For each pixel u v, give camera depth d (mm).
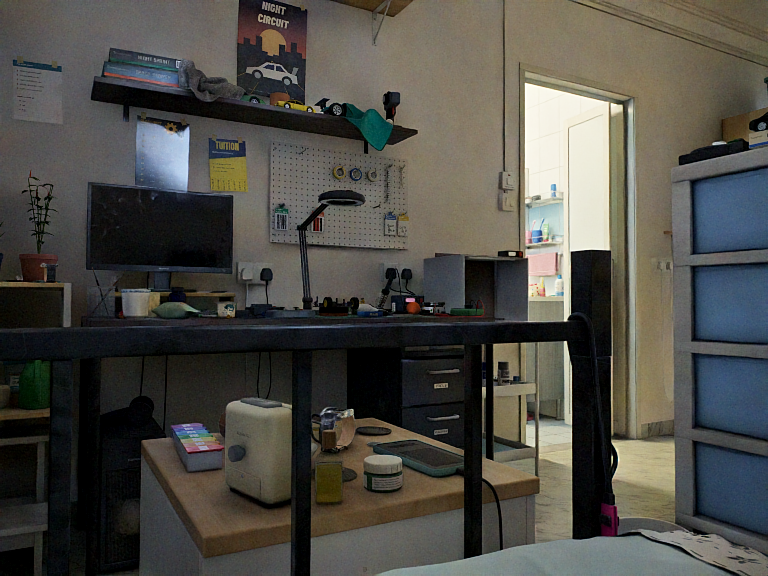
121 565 1772
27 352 416
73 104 2177
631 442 3477
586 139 3797
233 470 655
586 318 671
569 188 3938
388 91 2719
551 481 2705
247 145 2482
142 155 2282
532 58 3245
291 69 2579
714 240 1484
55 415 427
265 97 2524
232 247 2311
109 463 1764
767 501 1363
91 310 1886
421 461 768
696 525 1487
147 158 2290
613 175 3709
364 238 2707
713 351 1457
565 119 4205
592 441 671
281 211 2508
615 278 3682
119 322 1665
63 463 429
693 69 3914
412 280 2849
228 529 559
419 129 2888
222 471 751
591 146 3755
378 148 2521
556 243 4260
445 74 2968
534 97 4481
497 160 3113
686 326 1521
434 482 709
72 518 2139
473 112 3046
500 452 2585
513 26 3186
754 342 1397
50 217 2134
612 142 3719
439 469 729
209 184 2404
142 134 2286
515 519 720
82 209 2183
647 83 3693
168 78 2138
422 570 388
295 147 2559
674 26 3804
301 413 516
